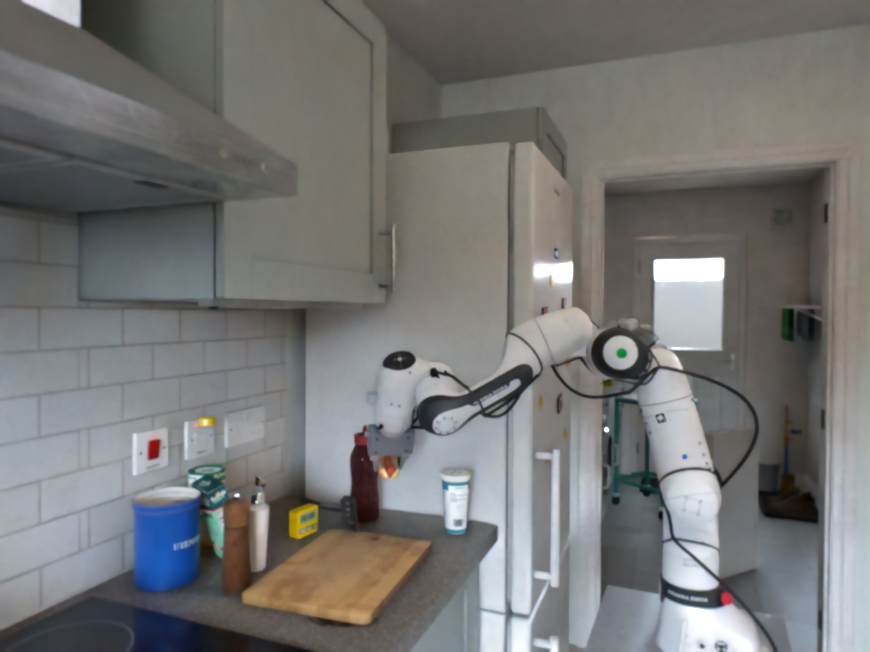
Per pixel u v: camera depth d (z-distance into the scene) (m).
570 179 2.611
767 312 4.982
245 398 1.553
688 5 2.081
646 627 1.368
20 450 1.020
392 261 1.493
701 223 5.157
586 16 2.162
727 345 5.187
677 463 1.232
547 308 1.612
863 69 2.213
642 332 4.297
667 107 2.462
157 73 1.040
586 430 2.586
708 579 1.246
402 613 1.052
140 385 1.248
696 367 5.280
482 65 2.595
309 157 1.235
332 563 1.216
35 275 1.041
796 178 4.730
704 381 5.260
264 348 1.622
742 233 5.098
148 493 1.210
